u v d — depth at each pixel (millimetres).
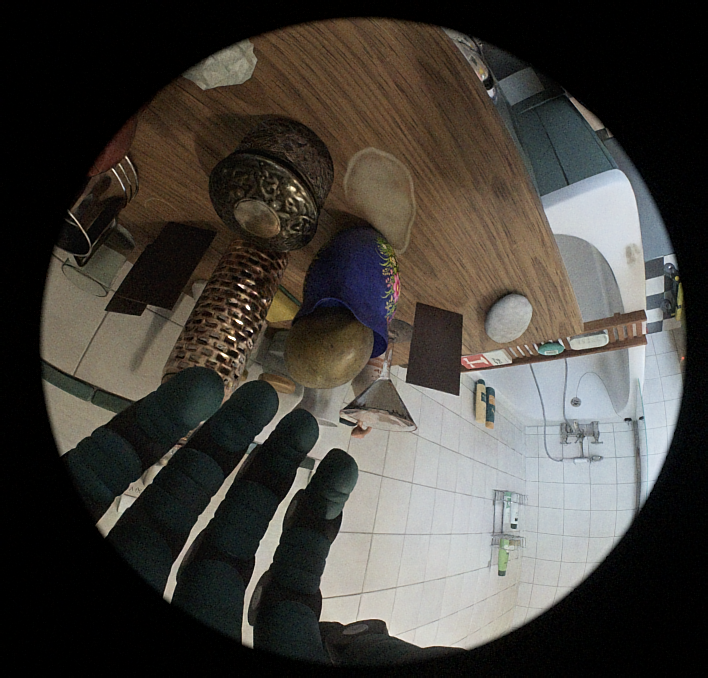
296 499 87
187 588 51
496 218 254
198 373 58
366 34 147
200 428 71
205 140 234
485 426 1315
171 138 233
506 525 1389
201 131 226
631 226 498
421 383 342
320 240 325
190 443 69
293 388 529
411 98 181
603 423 1549
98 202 222
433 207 259
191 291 493
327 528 81
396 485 829
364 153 225
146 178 280
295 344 230
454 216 262
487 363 1102
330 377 229
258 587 69
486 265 308
